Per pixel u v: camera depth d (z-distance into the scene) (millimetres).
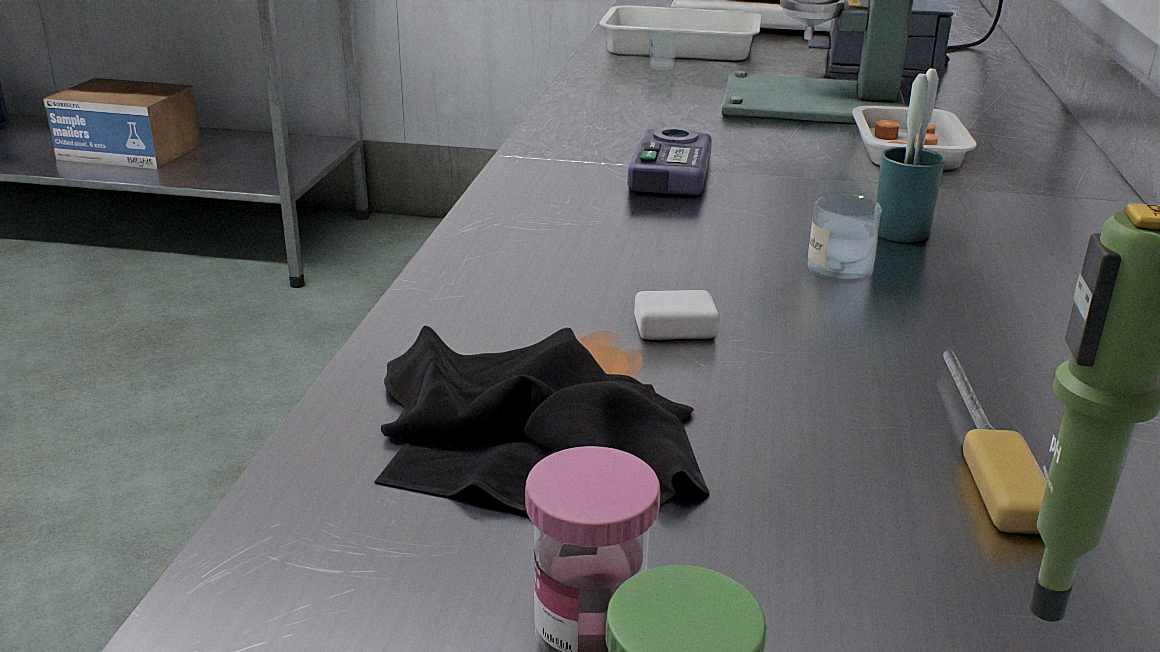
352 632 537
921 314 867
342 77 3318
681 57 1630
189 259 3144
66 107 3023
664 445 657
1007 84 1528
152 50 3386
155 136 3024
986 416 730
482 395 687
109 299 2900
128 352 2642
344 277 3052
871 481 660
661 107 1391
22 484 2152
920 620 552
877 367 788
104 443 2287
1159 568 592
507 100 3261
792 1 1340
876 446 695
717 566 587
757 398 746
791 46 1719
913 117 954
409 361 742
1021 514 606
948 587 575
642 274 927
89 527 2035
